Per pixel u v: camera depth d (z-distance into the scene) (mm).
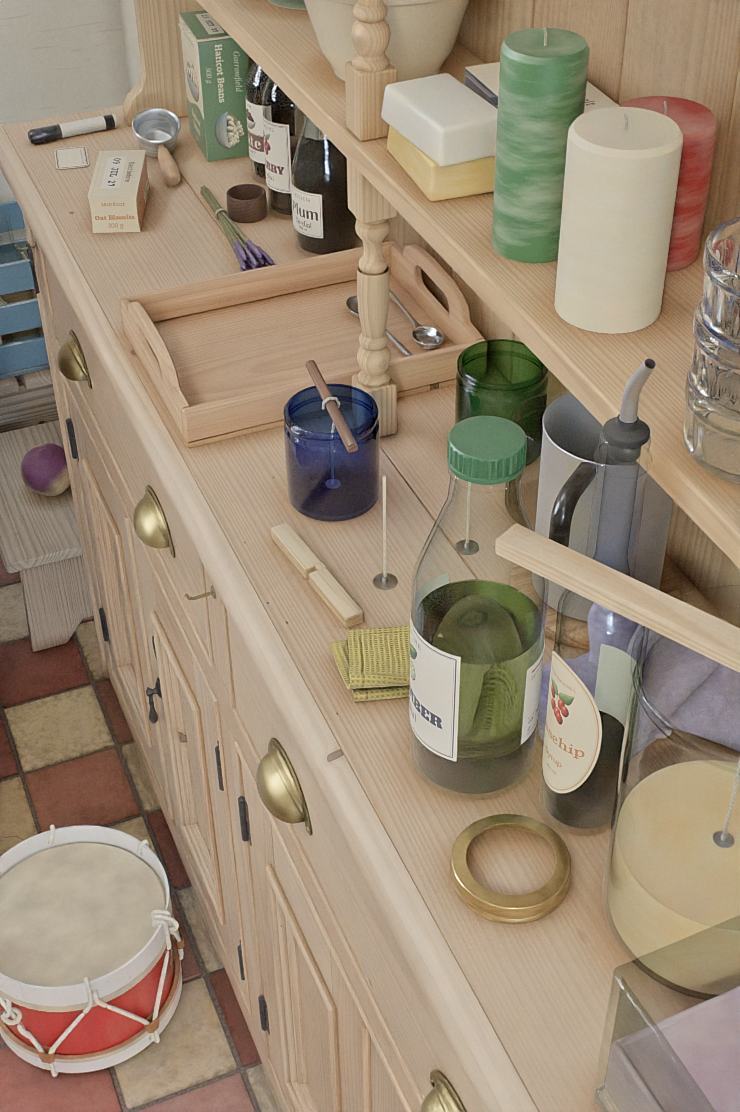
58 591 2443
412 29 1168
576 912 920
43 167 1772
